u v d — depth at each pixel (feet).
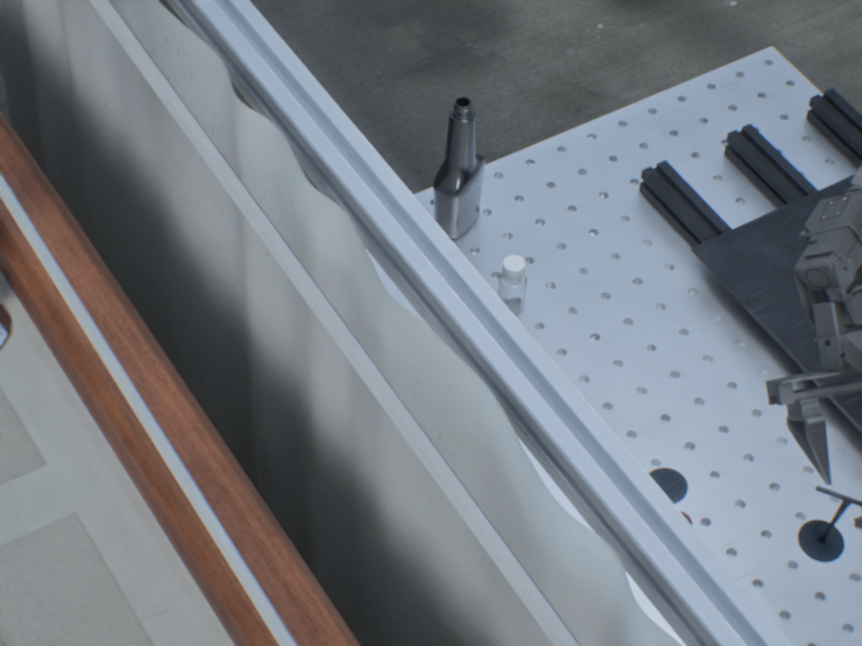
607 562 4.608
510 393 4.856
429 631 5.811
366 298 5.227
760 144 9.406
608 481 4.682
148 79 3.061
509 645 5.276
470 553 5.357
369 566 6.036
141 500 5.053
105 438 5.173
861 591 8.025
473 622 5.539
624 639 4.614
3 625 4.808
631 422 8.525
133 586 4.889
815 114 9.658
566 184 9.393
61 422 5.205
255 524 4.820
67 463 5.122
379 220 5.181
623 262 9.096
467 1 14.351
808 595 8.006
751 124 9.487
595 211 9.290
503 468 4.917
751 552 8.127
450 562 5.480
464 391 4.957
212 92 5.690
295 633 4.629
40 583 4.886
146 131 6.313
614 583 4.616
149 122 6.244
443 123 13.566
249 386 6.515
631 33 14.188
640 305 8.938
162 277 6.790
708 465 8.395
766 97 9.802
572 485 4.774
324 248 5.364
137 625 4.817
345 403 5.742
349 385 5.661
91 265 5.340
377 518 5.747
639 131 9.628
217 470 4.920
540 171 9.441
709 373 8.705
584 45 14.096
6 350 5.355
